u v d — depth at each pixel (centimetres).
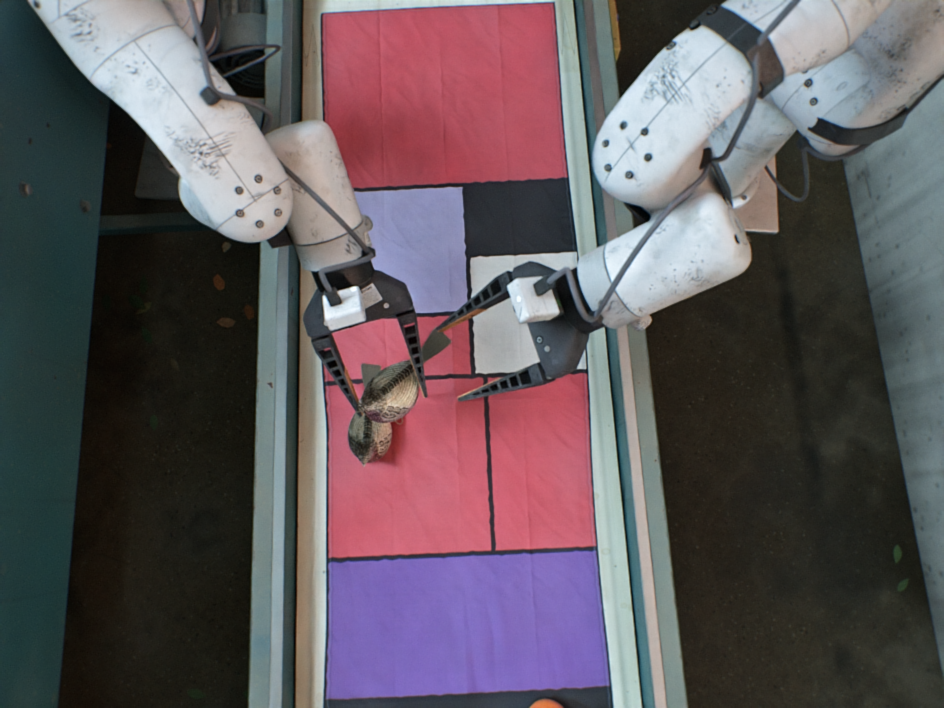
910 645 177.4
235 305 199.7
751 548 183.2
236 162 52.8
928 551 179.2
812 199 206.9
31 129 76.1
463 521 91.8
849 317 198.2
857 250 203.0
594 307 59.0
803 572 181.7
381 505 92.3
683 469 188.1
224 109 51.6
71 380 81.6
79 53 50.4
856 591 180.5
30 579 72.4
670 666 82.0
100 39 49.5
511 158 104.4
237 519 185.4
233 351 196.5
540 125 105.7
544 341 63.7
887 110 68.5
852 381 193.8
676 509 185.6
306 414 95.4
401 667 87.6
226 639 178.3
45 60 79.4
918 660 176.5
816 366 194.8
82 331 84.5
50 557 76.0
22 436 72.1
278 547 85.1
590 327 61.6
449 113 106.3
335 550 91.0
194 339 197.3
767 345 196.3
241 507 186.2
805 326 197.6
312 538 91.4
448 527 91.6
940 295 170.3
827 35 47.4
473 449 94.1
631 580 90.4
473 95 107.0
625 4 223.4
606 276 57.6
